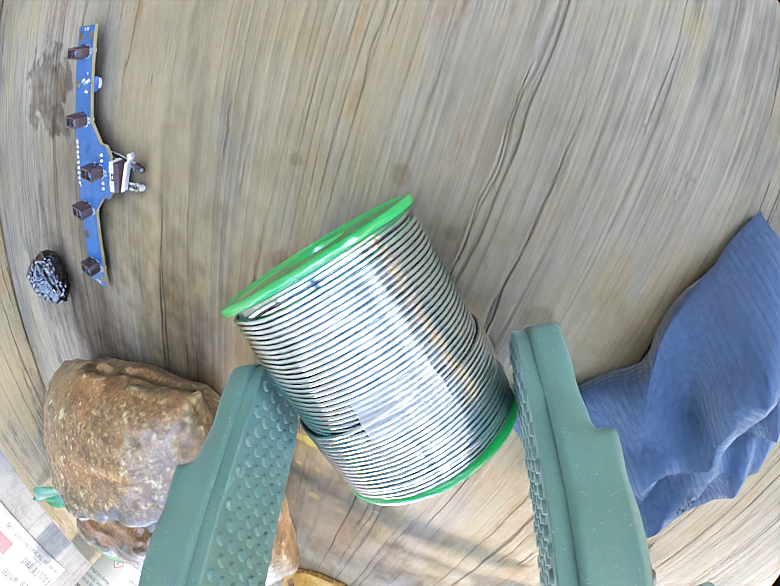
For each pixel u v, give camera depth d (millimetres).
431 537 184
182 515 72
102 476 145
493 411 95
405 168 114
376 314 84
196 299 170
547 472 66
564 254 107
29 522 391
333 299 82
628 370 108
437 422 88
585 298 110
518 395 93
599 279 106
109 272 191
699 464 85
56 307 243
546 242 108
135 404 157
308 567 257
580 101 89
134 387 166
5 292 270
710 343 85
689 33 69
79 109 144
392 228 89
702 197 85
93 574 388
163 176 149
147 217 162
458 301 99
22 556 366
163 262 169
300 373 88
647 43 75
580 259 106
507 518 159
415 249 91
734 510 115
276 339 86
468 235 115
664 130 83
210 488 77
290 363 88
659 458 96
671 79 77
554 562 52
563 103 91
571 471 63
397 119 109
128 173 150
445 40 95
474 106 100
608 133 90
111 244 181
